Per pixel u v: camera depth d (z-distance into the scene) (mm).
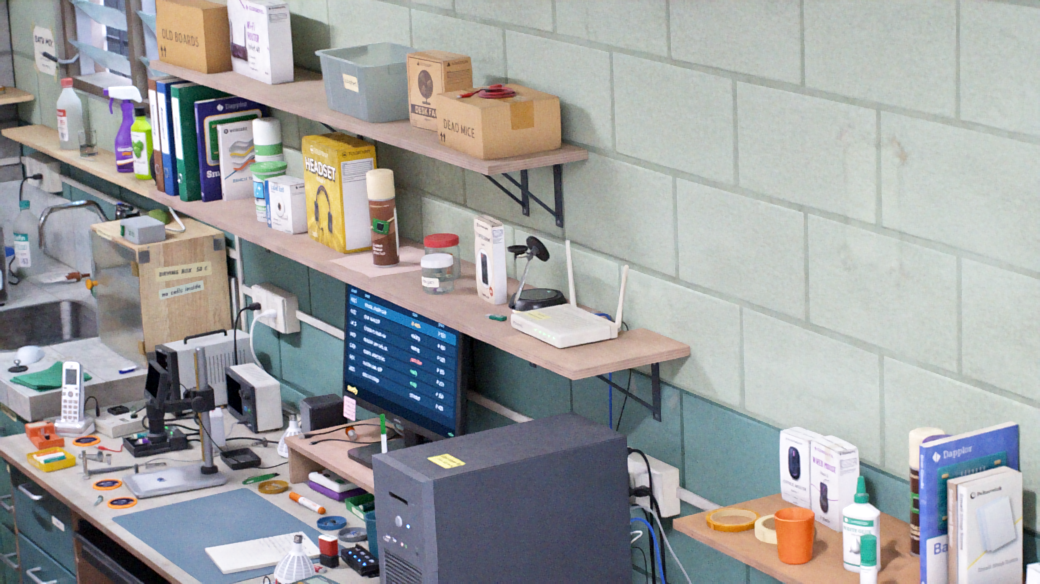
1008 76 3852
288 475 5867
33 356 6619
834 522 4224
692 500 4806
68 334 7225
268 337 6446
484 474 4568
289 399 6394
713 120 4558
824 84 4255
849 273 4280
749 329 4566
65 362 6227
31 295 7306
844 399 4351
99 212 7000
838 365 4350
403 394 5539
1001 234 3925
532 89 5024
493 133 4884
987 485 3877
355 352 5709
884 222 4174
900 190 4124
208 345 6348
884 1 4082
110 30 11465
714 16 4501
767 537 4188
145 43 6977
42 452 6068
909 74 4057
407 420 5533
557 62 4996
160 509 5676
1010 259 3917
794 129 4350
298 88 5755
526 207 5186
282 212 5778
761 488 4616
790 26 4311
